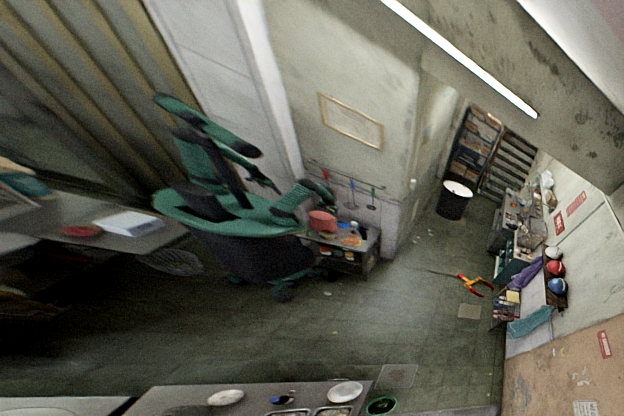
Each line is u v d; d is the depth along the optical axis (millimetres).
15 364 1270
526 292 3250
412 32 1188
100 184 1807
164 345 1590
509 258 3596
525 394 2344
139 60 1210
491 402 2655
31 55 1163
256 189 1774
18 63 1175
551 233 3223
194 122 1002
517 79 1399
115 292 1601
